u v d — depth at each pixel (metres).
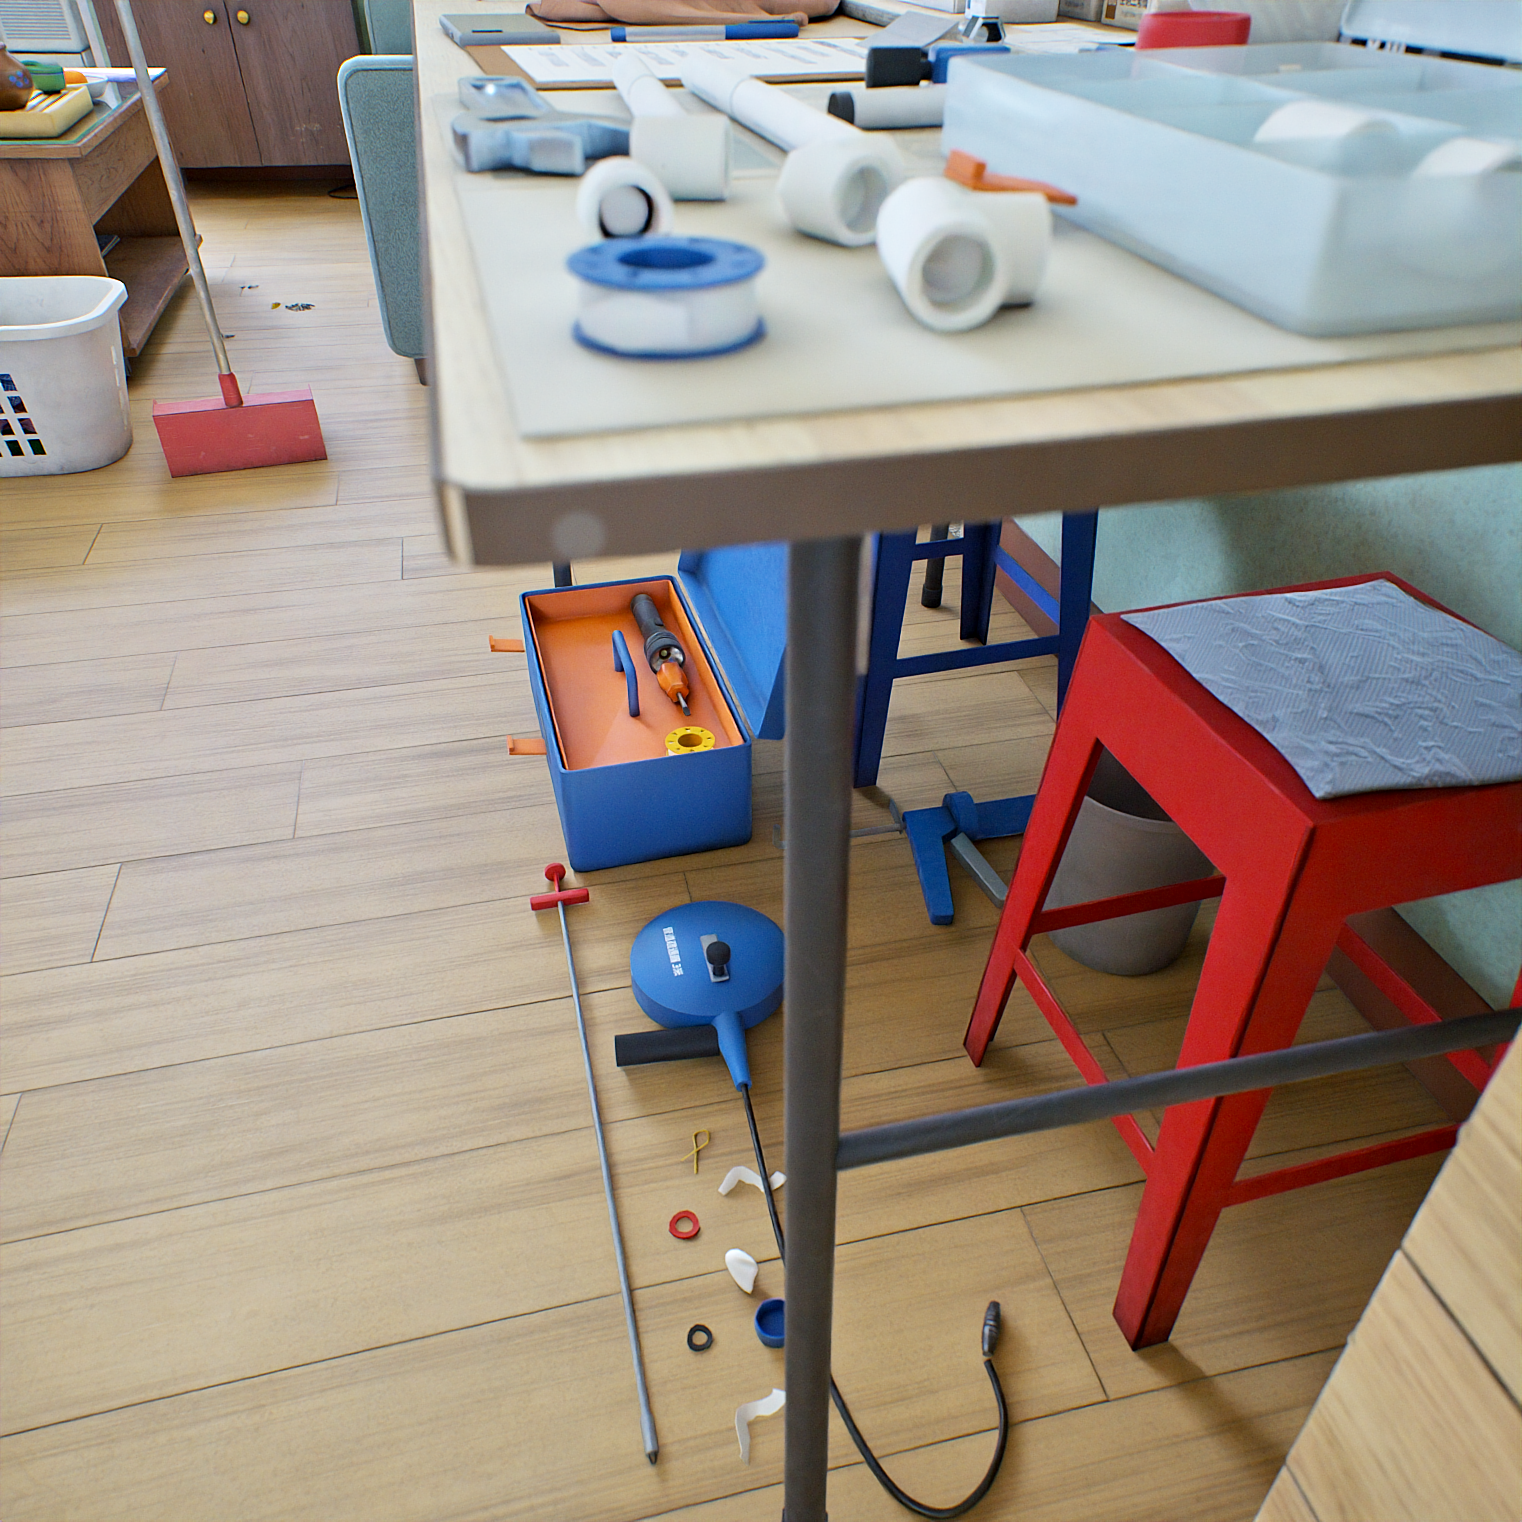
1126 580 1.420
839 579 0.385
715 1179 0.966
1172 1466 0.795
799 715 0.415
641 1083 1.043
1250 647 0.755
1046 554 1.615
